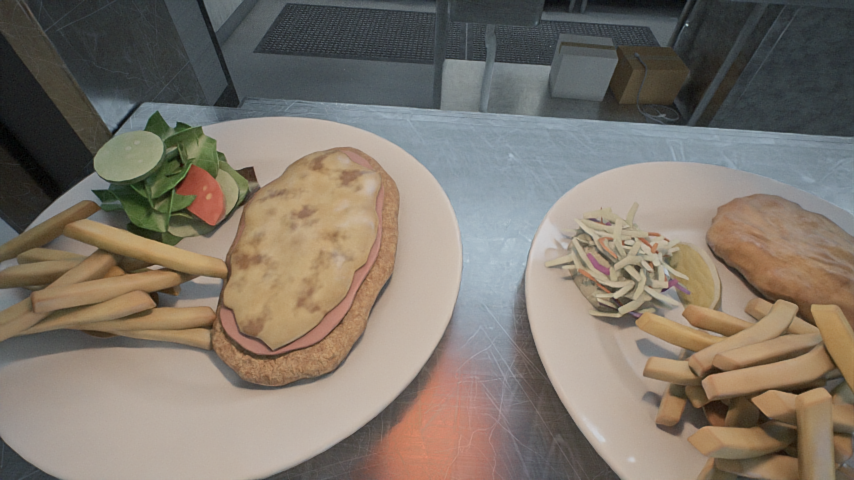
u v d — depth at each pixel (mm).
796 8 1650
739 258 277
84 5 340
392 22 3345
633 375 240
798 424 167
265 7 3431
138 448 195
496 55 3055
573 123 417
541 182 354
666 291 280
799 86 1893
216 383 229
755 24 1733
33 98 356
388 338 237
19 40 313
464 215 327
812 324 254
